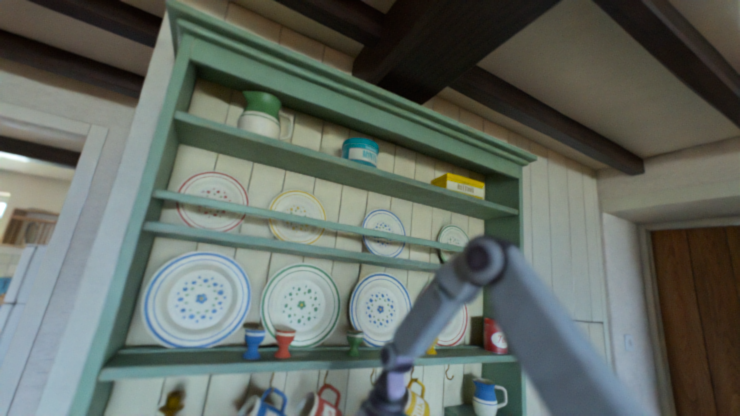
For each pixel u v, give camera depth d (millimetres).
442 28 741
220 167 867
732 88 1027
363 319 978
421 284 1132
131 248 603
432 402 1075
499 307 378
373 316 998
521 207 1207
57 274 1362
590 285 1692
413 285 1115
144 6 1037
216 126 719
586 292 1662
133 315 725
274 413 676
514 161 1218
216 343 755
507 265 382
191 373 621
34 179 3594
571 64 1092
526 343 344
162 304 732
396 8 882
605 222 1842
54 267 1361
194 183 814
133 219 611
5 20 1184
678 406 1760
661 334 1854
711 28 917
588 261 1721
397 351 505
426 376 1080
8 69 1411
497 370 1146
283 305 873
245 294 821
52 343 1333
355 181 993
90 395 545
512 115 1276
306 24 1036
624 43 988
